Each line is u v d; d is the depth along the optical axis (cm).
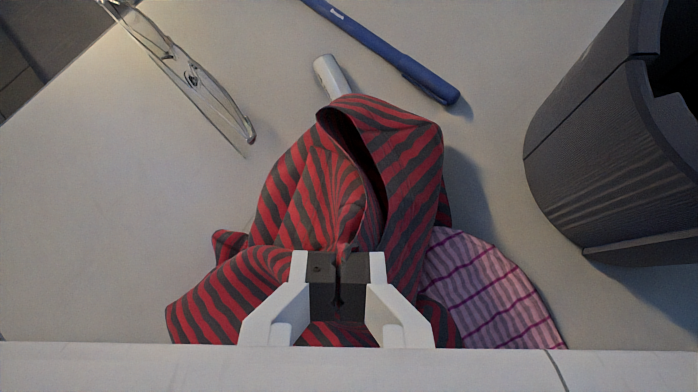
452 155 28.4
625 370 11.2
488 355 11.5
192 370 10.9
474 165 28.2
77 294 29.1
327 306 15.3
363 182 20.2
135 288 28.8
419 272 22.6
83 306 28.9
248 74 30.9
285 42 31.0
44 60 64.2
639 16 15.0
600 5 29.3
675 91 27.0
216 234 28.1
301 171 27.4
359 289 14.8
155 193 29.9
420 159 24.7
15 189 31.0
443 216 26.4
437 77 28.5
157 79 31.5
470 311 24.5
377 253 15.9
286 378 10.8
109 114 31.3
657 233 18.7
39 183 30.9
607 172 18.1
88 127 31.3
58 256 29.8
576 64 21.0
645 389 10.8
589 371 11.1
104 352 11.3
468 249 25.0
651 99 14.7
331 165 25.4
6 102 117.9
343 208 19.5
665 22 21.0
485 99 28.9
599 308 25.9
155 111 31.0
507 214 27.4
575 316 26.0
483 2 30.2
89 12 65.0
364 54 30.3
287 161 27.7
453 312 24.2
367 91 29.8
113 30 32.6
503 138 28.3
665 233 18.2
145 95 31.3
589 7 29.4
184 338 25.9
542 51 29.1
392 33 30.4
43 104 32.0
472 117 28.8
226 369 10.9
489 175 28.0
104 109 31.5
